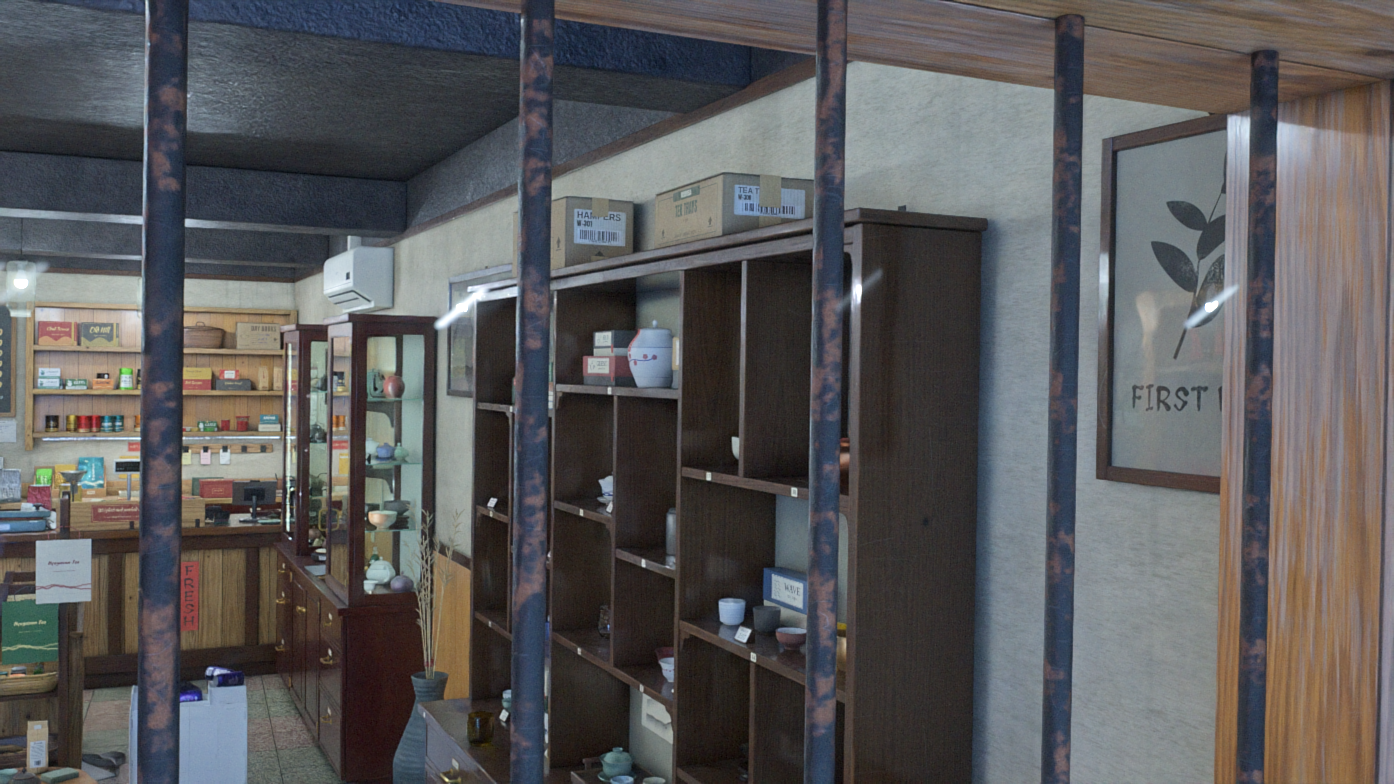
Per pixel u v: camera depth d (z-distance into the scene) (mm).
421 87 4042
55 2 2275
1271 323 767
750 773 2333
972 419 2100
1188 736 1719
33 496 7336
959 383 2088
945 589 2082
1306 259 893
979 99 2143
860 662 2012
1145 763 1788
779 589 2596
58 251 7433
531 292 565
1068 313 699
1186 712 1722
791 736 2357
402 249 6169
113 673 7128
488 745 3557
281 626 7065
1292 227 904
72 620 5237
